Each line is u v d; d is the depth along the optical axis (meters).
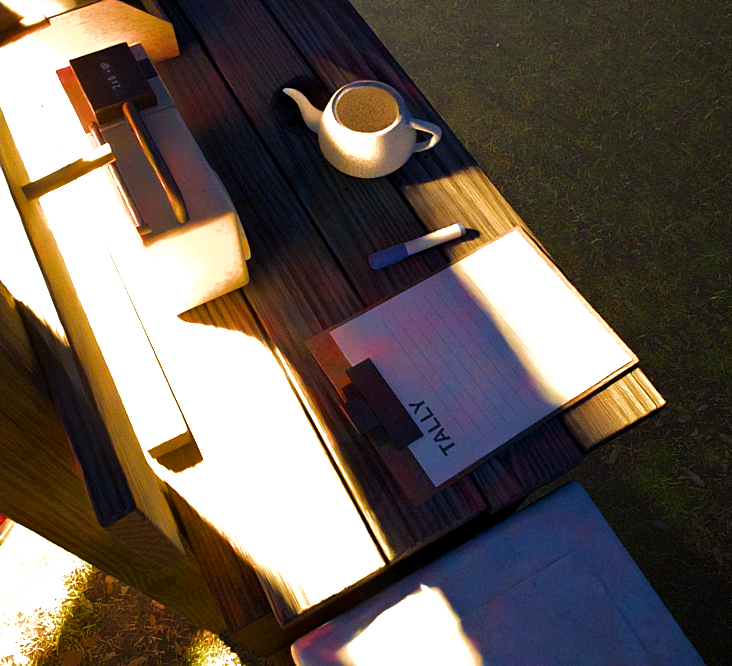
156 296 0.844
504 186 1.915
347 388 0.787
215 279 0.804
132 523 0.403
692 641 1.384
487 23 2.227
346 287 0.858
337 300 0.849
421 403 0.783
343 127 0.879
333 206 0.916
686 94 2.103
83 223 0.892
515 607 0.716
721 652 1.376
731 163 1.979
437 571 0.732
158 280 0.754
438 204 0.923
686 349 1.693
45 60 0.936
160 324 0.827
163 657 1.343
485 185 0.940
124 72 0.782
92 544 0.647
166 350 0.811
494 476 0.752
